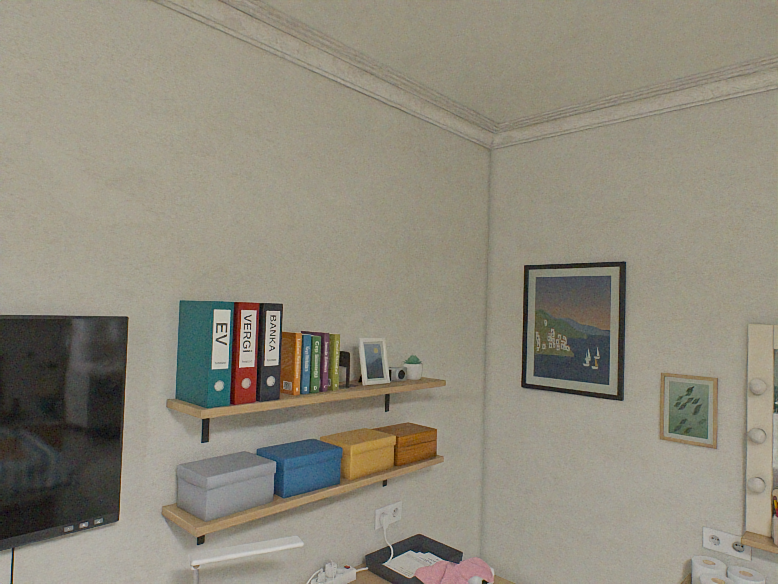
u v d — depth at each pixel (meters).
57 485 1.348
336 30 1.880
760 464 1.985
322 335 1.851
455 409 2.678
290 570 1.944
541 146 2.706
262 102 1.855
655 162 2.328
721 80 2.116
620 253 2.413
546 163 2.683
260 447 1.851
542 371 2.636
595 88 2.292
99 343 1.419
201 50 1.691
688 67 2.075
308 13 1.777
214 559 1.355
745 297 2.078
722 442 2.110
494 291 2.858
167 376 1.613
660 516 2.251
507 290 2.804
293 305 1.952
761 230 2.052
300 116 1.974
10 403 1.276
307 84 1.998
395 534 2.356
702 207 2.195
